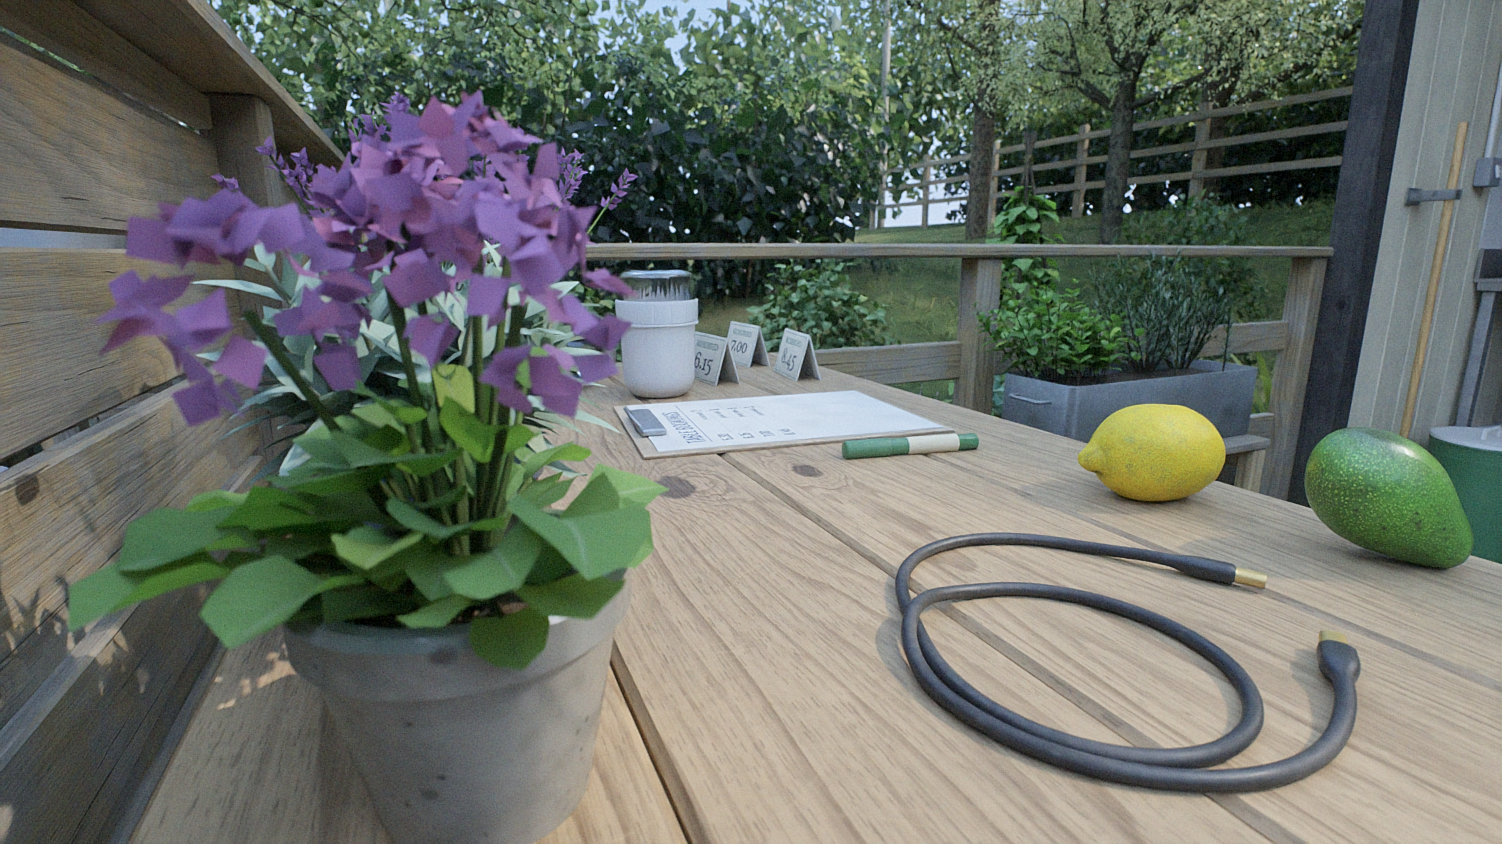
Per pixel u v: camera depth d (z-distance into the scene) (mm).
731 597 381
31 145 426
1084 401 1418
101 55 533
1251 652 323
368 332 289
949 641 336
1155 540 451
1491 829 219
